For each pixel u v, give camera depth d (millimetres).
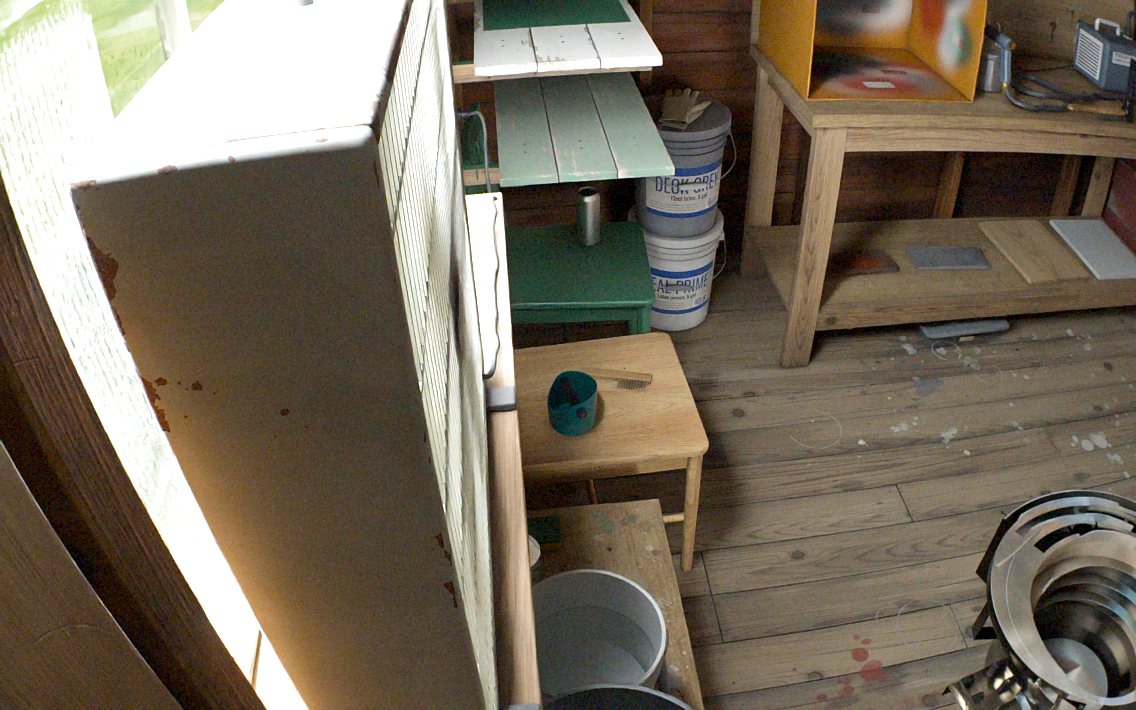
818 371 2673
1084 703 1349
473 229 1200
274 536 363
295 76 298
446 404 462
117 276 271
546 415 1912
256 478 338
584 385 1883
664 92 2753
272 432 322
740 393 2610
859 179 3013
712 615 1990
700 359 2748
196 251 268
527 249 2461
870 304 2578
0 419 233
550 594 1338
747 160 2942
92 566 282
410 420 324
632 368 2025
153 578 310
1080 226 2910
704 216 2606
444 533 371
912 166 2987
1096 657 1711
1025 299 2590
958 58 2217
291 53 322
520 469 836
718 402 2584
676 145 2419
